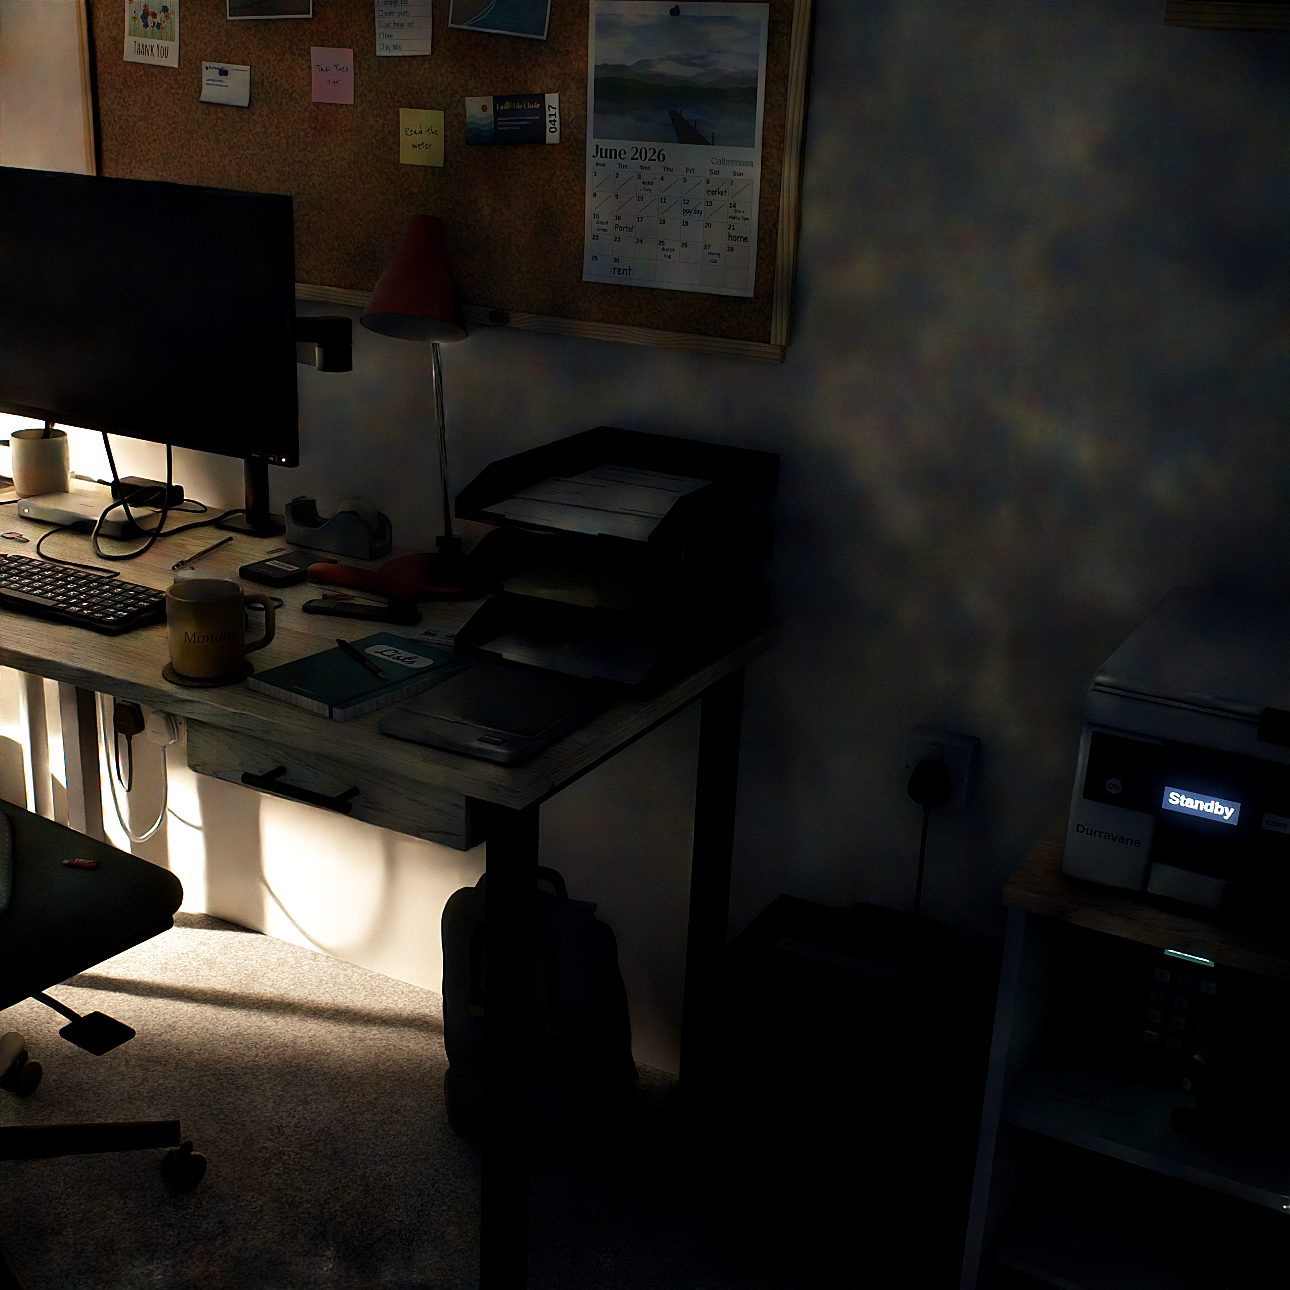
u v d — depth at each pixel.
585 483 2.084
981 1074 1.952
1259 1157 1.713
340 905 2.747
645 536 1.882
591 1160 2.315
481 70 2.196
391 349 2.397
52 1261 2.083
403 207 2.310
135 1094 2.411
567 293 2.226
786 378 2.123
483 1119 1.875
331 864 2.731
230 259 2.058
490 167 2.229
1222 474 1.905
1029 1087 1.811
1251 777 1.565
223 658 1.889
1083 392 1.953
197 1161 2.217
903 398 2.058
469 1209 2.208
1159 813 1.616
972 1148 1.999
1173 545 1.952
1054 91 1.877
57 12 2.516
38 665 1.956
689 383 2.189
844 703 2.211
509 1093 1.845
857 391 2.083
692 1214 2.218
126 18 2.444
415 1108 2.409
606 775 2.424
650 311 2.176
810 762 2.259
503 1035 1.826
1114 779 1.625
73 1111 2.368
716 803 2.204
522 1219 1.924
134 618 2.051
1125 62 1.834
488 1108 1.866
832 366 2.090
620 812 2.430
